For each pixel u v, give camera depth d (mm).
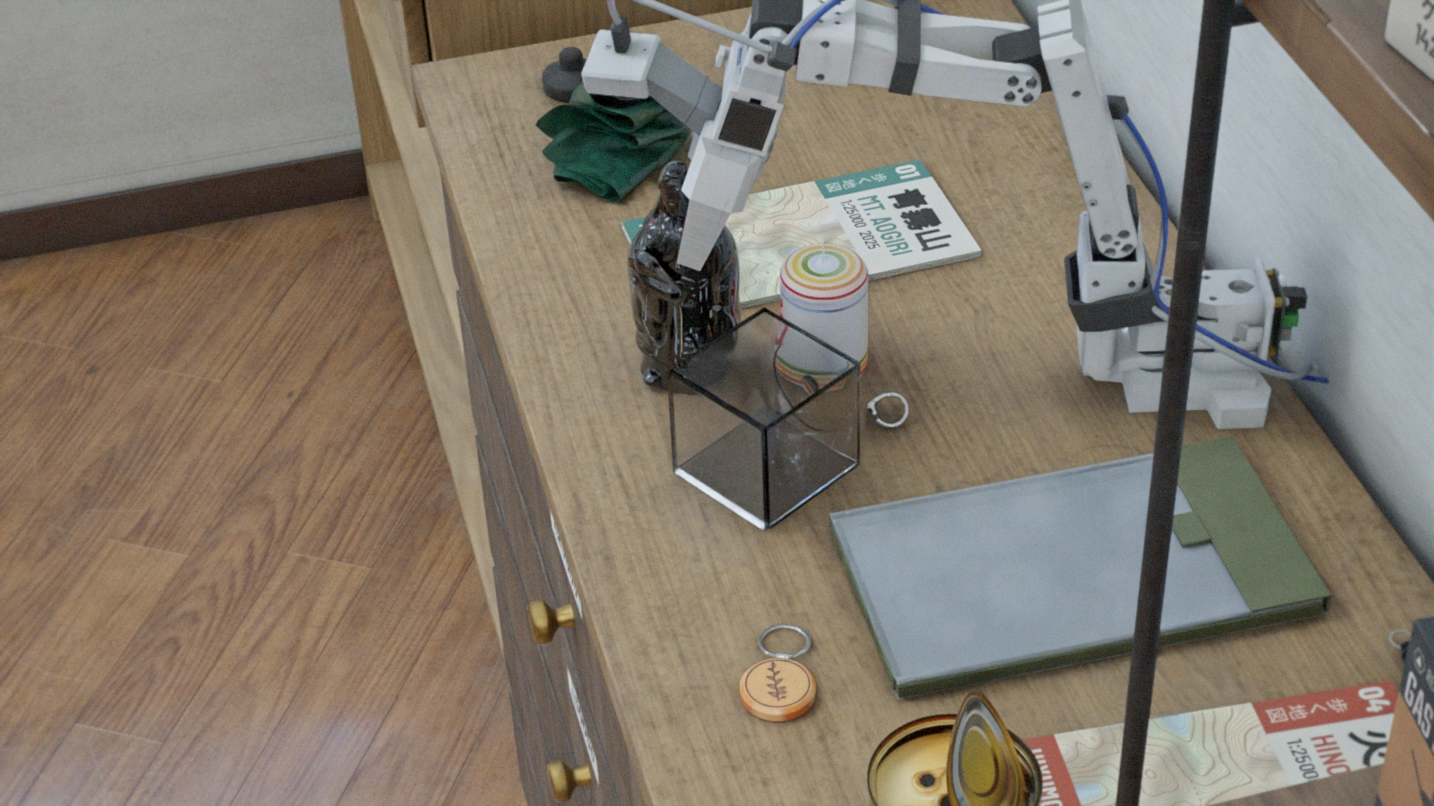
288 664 2479
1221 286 1387
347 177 3102
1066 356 1460
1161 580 699
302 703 2436
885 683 1258
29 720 2432
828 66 1272
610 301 1520
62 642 2516
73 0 2857
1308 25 545
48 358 2888
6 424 2795
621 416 1433
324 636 2509
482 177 1632
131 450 2751
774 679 1252
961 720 1067
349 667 2473
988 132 1651
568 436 1420
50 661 2495
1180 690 1246
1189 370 649
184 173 3044
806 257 1418
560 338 1493
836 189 1596
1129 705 735
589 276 1541
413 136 2471
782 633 1289
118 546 2627
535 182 1625
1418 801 713
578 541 1350
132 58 2925
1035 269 1529
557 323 1504
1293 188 1411
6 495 2699
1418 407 1311
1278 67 1399
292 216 3097
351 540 2620
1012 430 1409
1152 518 684
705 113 1314
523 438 1557
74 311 2958
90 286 2997
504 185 1624
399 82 2552
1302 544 1326
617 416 1433
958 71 1270
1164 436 663
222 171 3057
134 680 2470
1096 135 1290
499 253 1564
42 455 2750
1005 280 1521
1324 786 780
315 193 3105
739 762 1219
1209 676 1253
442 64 1746
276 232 3071
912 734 1135
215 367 2863
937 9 1779
